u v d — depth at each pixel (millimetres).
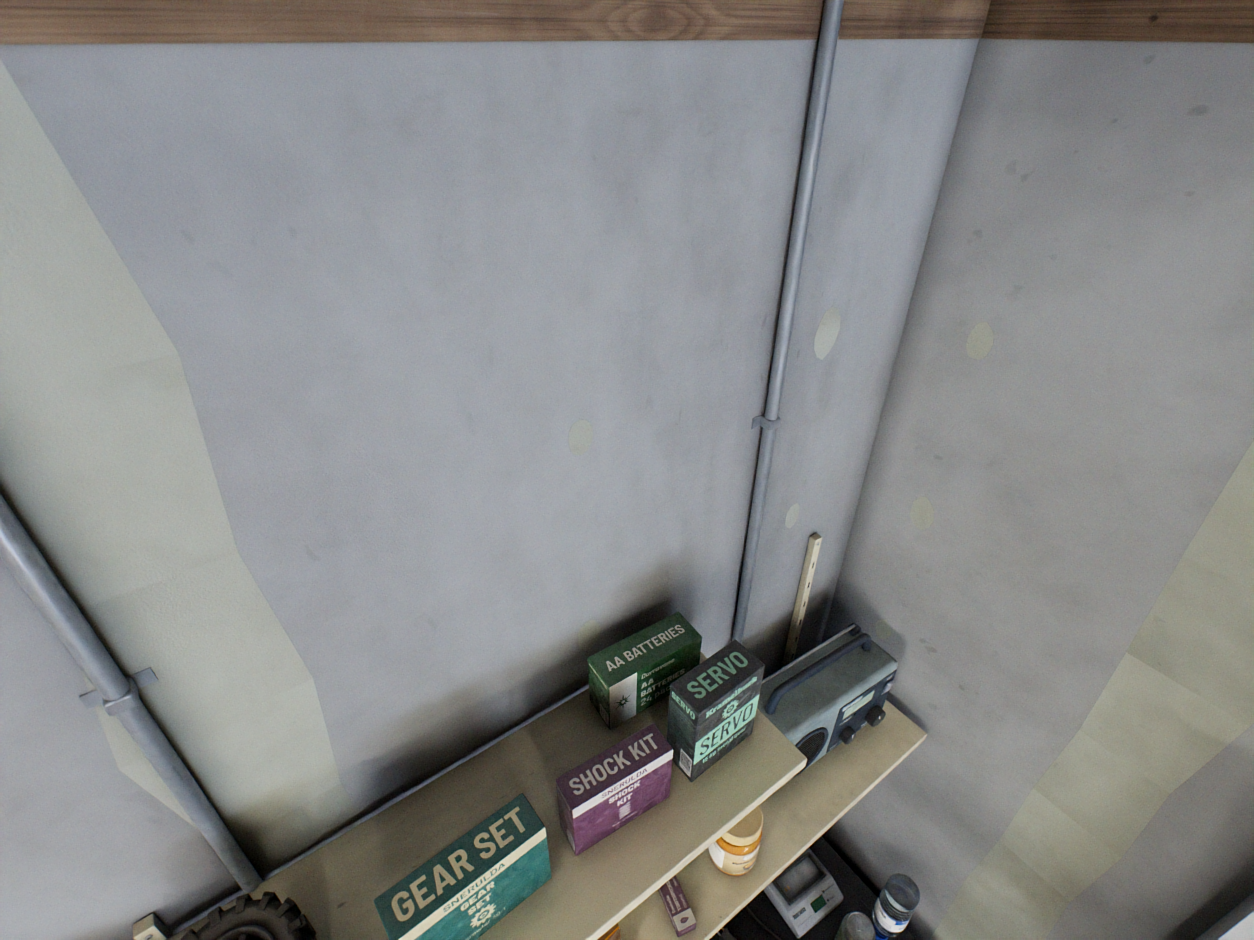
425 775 806
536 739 839
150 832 603
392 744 744
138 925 638
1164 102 668
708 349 754
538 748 828
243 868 668
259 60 393
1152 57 664
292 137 421
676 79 567
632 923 943
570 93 517
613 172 572
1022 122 778
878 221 834
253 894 688
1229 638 774
